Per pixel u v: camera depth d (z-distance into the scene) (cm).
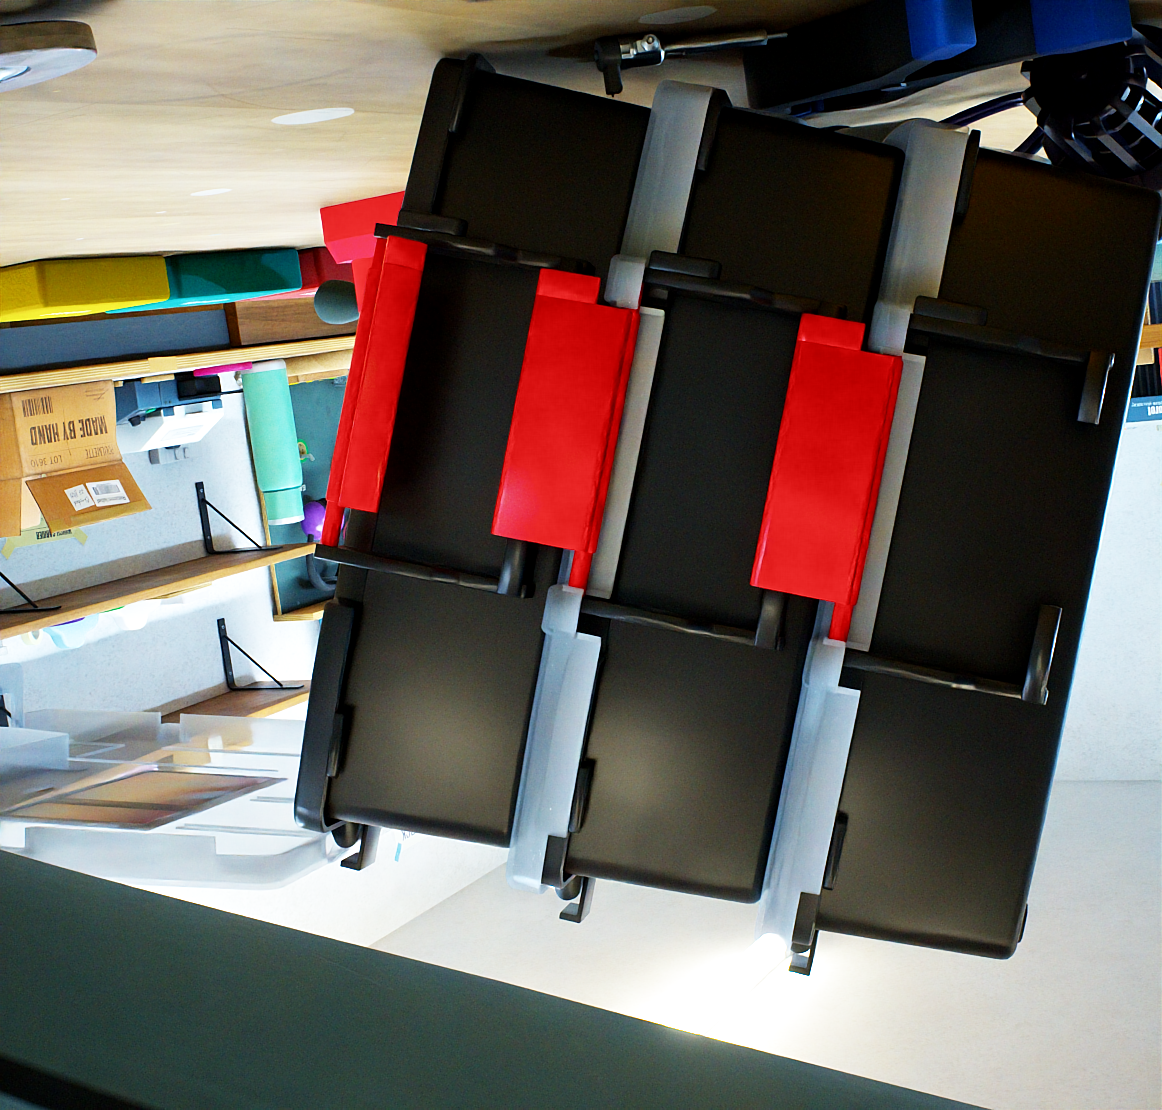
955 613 42.0
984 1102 323.6
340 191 75.8
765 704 42.8
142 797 59.3
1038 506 41.6
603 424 41.5
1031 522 41.7
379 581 44.4
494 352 43.9
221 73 42.6
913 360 41.2
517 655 43.9
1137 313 41.4
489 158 44.0
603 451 41.6
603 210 43.6
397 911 471.4
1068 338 41.5
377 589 44.4
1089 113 49.6
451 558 44.1
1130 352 41.4
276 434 352.4
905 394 41.6
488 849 511.7
